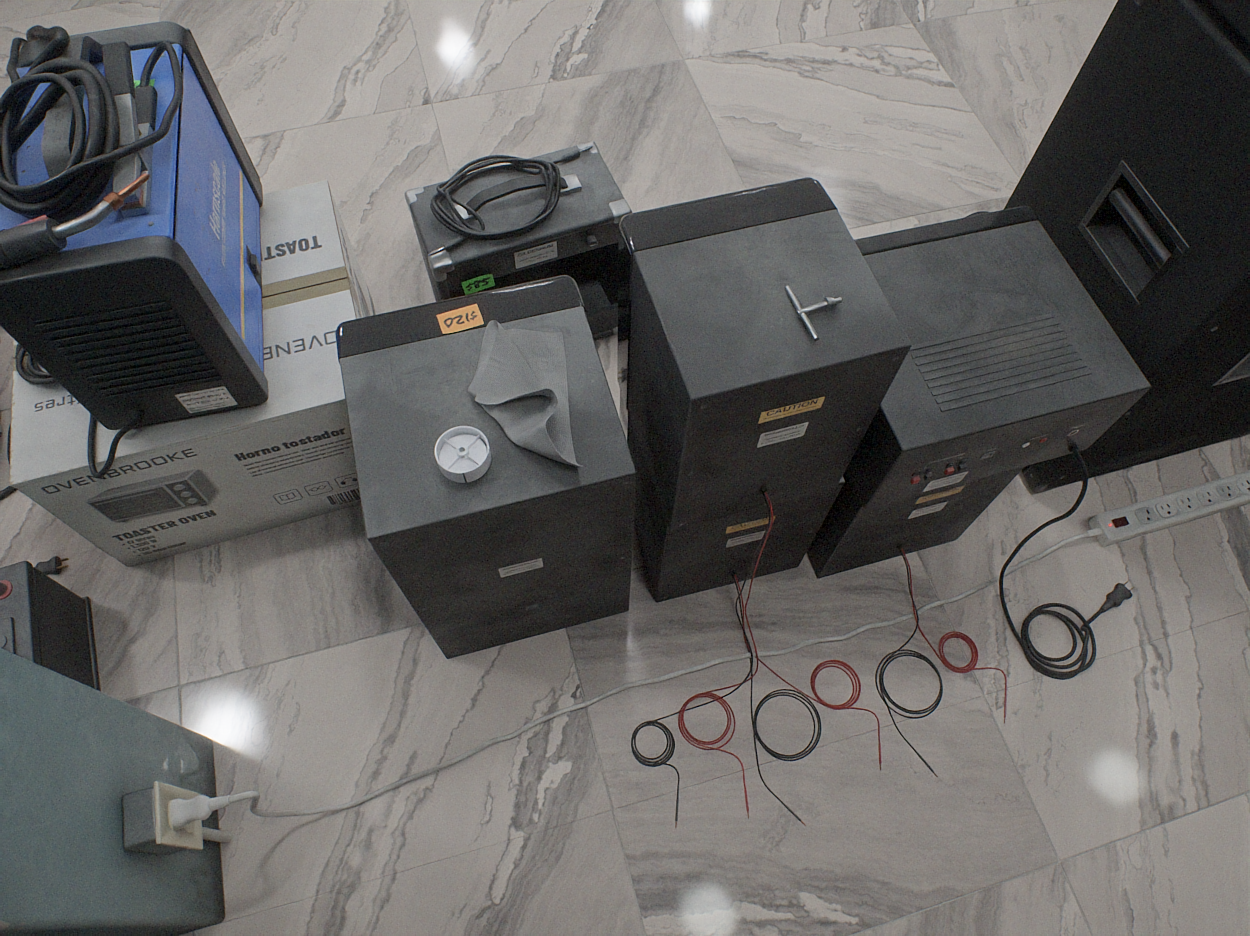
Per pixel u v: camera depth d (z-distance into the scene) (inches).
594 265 64.07
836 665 51.95
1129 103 41.21
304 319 48.35
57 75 34.90
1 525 55.16
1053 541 56.07
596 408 37.68
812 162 72.06
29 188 33.72
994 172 72.02
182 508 50.09
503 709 50.35
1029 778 49.00
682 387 31.79
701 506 40.22
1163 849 47.25
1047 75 78.22
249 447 47.02
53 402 45.50
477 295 40.52
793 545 50.55
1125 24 40.20
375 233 67.44
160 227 35.63
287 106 74.22
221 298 40.65
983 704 50.98
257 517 53.64
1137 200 44.69
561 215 51.85
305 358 47.10
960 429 37.62
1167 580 54.91
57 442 44.35
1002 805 48.28
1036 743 49.94
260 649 51.72
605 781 48.61
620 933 44.95
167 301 36.97
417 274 65.56
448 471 35.00
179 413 44.11
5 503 55.90
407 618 52.83
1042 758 49.54
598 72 76.94
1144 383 39.23
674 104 75.11
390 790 48.09
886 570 54.91
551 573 43.71
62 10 80.38
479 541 37.81
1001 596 53.27
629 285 36.15
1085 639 51.89
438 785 48.28
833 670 51.81
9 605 45.52
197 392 42.93
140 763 40.15
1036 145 73.72
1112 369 39.53
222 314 39.76
